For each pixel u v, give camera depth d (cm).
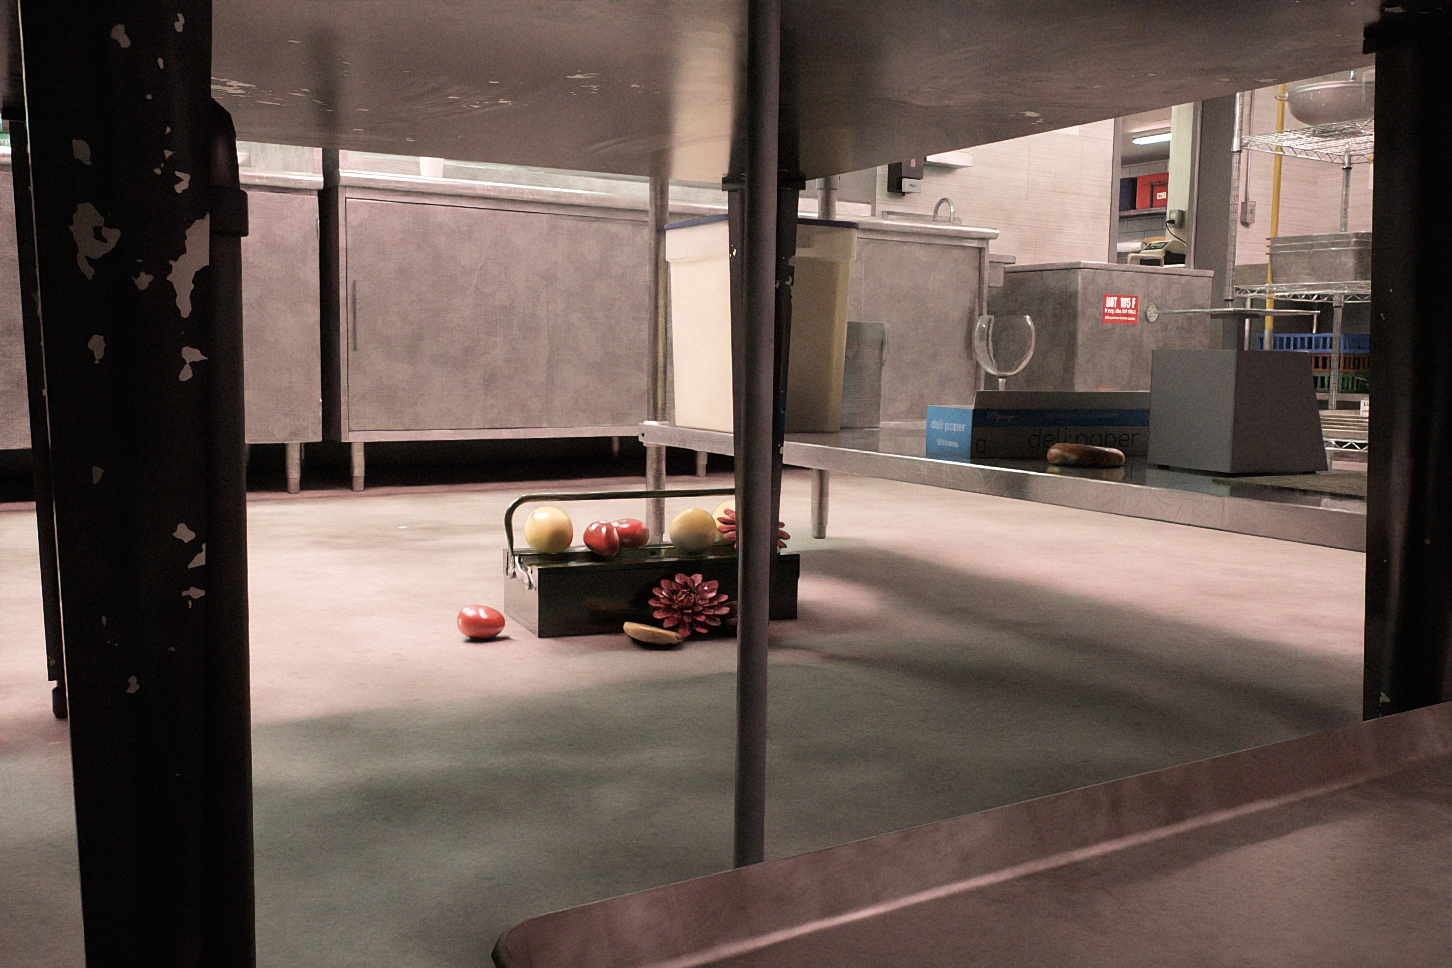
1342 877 52.3
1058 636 198.6
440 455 470.3
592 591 194.0
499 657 179.0
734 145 152.1
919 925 47.3
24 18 49.8
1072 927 47.3
